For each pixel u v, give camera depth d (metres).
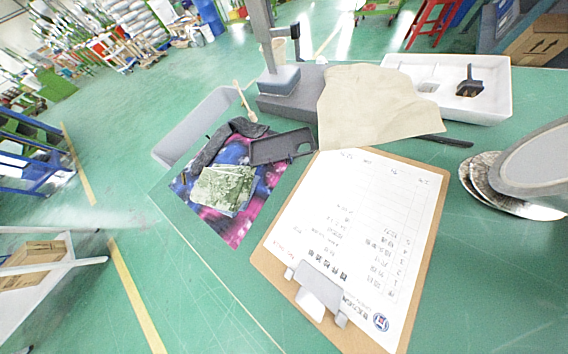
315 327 0.158
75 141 2.710
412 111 0.240
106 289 1.059
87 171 2.008
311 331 0.157
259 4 0.208
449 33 1.515
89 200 1.658
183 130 0.796
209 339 0.769
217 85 2.287
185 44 3.928
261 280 0.193
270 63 0.293
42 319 1.069
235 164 0.306
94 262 1.098
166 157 0.761
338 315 0.150
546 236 0.146
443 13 1.392
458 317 0.136
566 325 0.118
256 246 0.215
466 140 0.214
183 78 2.852
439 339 0.133
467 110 0.212
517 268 0.141
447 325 0.135
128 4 4.082
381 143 0.245
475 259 0.152
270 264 0.197
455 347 0.128
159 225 1.224
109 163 1.955
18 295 0.971
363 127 0.264
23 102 5.863
